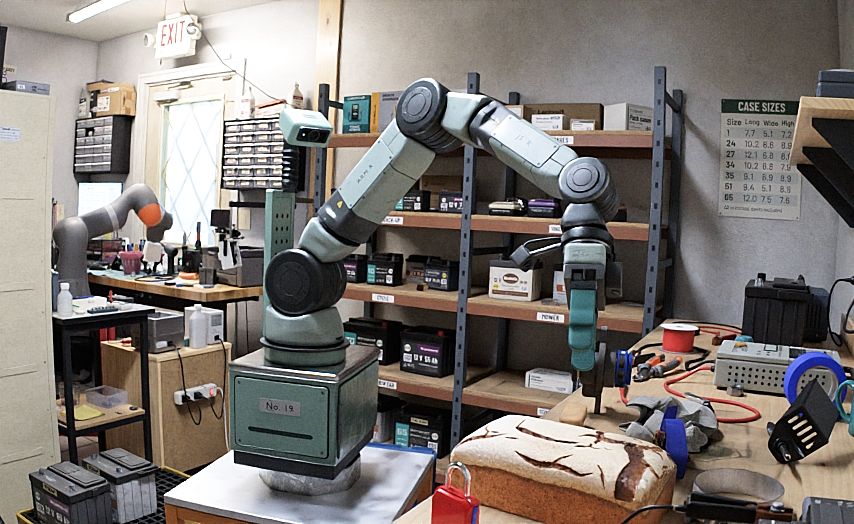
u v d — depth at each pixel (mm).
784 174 2598
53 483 1983
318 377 1117
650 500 654
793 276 2602
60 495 1935
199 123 4282
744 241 2702
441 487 660
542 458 716
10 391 2153
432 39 3387
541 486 709
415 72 3445
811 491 760
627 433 971
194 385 2899
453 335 3062
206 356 2955
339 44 3668
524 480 722
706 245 2785
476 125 1003
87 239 3071
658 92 2381
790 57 2552
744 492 770
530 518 718
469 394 2820
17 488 2170
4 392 2131
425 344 3041
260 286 3520
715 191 2754
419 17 3418
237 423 1159
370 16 3564
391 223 2969
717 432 1024
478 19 3257
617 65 2935
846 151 1091
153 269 3767
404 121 1085
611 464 680
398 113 1098
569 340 774
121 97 4409
